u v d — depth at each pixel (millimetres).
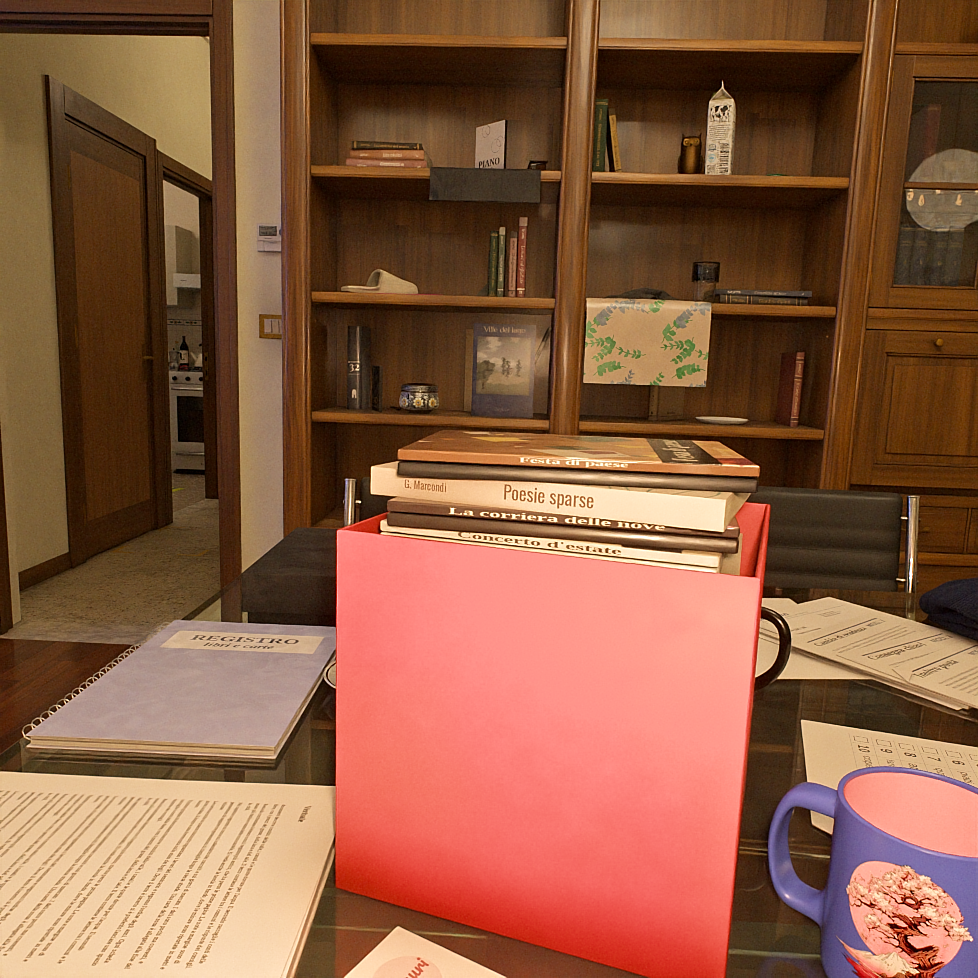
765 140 2572
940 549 2419
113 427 4325
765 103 2556
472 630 443
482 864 461
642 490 414
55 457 3798
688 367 2355
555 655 428
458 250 2671
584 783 432
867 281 2299
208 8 2592
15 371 3475
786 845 488
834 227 2365
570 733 431
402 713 465
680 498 402
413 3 2560
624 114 2581
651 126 2583
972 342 2321
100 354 4164
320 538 1161
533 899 452
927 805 463
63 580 3746
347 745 482
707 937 420
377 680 468
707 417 2599
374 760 477
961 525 2405
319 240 2460
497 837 455
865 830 408
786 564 1635
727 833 409
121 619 3233
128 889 477
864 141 2239
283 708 724
